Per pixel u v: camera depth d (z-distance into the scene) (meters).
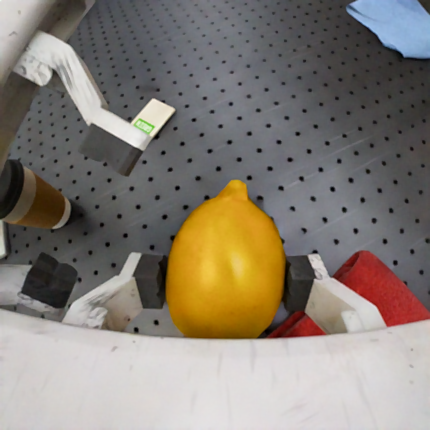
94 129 0.067
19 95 0.072
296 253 0.244
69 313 0.071
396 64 0.285
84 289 0.267
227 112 0.299
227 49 0.330
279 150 0.275
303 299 0.092
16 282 0.078
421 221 0.229
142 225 0.277
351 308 0.072
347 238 0.239
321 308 0.085
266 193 0.265
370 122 0.268
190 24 0.360
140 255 0.102
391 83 0.278
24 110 0.074
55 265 0.089
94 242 0.281
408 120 0.261
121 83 0.343
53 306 0.080
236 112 0.297
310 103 0.286
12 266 0.087
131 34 0.378
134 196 0.288
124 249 0.272
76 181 0.308
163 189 0.284
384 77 0.282
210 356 0.052
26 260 0.290
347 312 0.070
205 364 0.050
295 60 0.308
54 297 0.079
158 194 0.283
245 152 0.281
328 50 0.306
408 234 0.228
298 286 0.089
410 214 0.233
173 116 0.310
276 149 0.276
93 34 0.401
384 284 0.204
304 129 0.278
